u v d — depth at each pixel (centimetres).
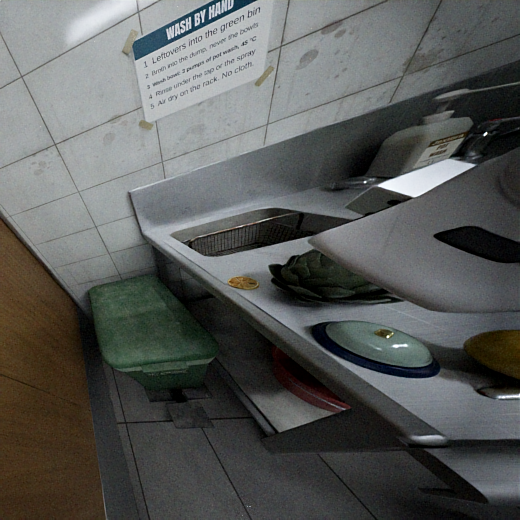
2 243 61.3
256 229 63.3
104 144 52.7
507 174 7.0
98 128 50.1
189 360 46.5
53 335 62.4
